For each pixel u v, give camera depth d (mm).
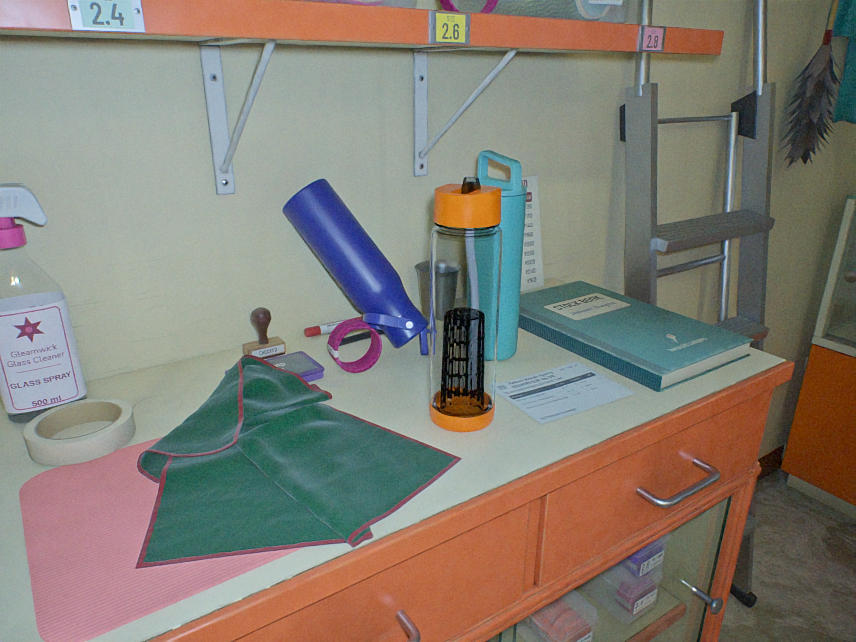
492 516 576
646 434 683
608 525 721
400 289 831
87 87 689
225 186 798
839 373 1788
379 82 880
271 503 552
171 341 829
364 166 907
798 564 1709
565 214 1169
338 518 518
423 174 958
